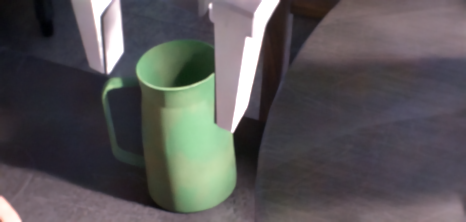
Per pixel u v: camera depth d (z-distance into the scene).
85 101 1.701
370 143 0.580
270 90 1.725
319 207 0.541
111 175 1.539
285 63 1.723
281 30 1.677
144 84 1.383
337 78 0.634
